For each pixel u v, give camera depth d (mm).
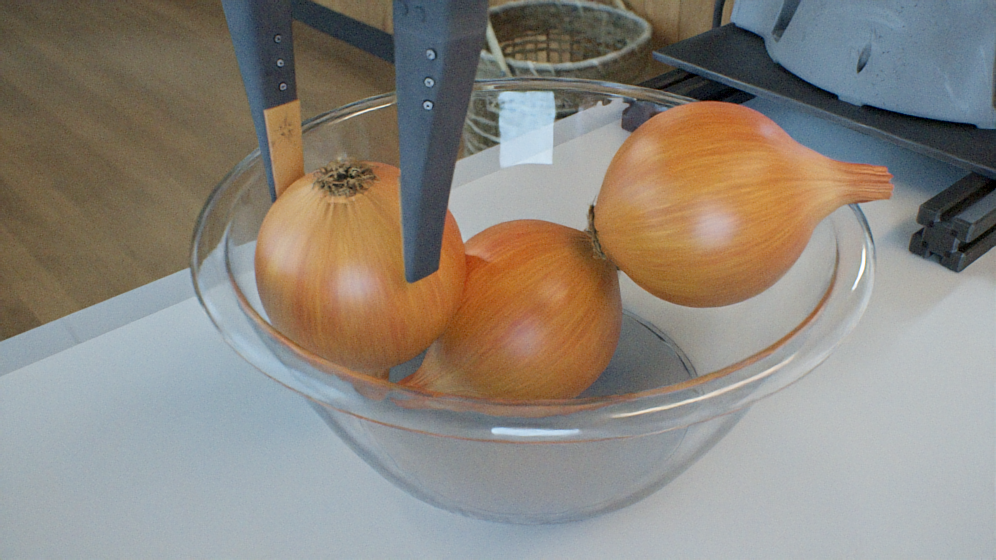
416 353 364
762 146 342
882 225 551
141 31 3491
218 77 3122
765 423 414
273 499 380
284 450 403
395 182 349
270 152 366
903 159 619
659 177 344
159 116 2872
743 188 336
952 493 380
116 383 440
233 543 362
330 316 337
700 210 338
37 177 2555
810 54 623
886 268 514
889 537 362
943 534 363
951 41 563
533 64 2000
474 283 380
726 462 395
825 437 407
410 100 291
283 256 339
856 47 595
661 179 343
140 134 2770
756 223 338
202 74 3144
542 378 380
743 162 338
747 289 356
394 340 347
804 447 402
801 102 605
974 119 569
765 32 690
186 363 452
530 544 360
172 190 2488
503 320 373
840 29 603
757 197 337
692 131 346
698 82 649
